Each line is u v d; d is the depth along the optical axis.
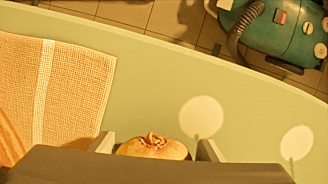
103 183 0.071
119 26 1.003
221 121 0.163
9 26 0.145
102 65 0.152
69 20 0.147
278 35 0.795
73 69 0.152
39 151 0.083
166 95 0.158
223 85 0.158
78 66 0.152
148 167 0.083
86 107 0.159
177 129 0.164
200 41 1.023
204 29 1.012
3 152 0.131
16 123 0.161
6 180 0.067
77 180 0.071
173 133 0.165
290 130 0.166
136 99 0.159
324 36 0.803
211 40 1.023
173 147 0.138
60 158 0.081
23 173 0.069
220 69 0.155
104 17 0.992
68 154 0.085
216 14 0.885
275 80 0.162
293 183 0.075
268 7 0.781
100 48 0.151
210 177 0.079
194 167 0.085
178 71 0.155
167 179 0.077
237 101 0.160
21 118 0.160
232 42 0.803
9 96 0.156
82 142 0.164
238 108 0.161
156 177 0.077
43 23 0.146
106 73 0.153
